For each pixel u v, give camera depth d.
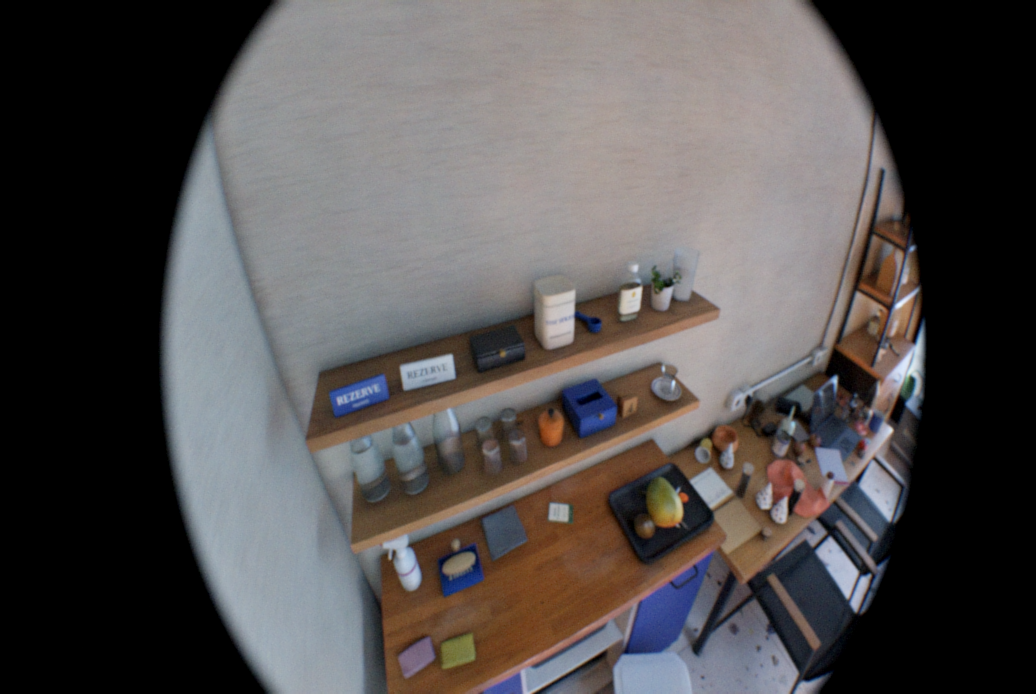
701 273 1.358
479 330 1.038
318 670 0.688
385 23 0.666
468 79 0.779
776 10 1.015
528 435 1.166
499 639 1.046
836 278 1.881
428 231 0.881
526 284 1.058
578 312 1.088
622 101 0.950
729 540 1.420
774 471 1.668
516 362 0.913
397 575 1.195
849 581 1.889
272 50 0.591
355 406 0.779
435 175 0.835
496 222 0.945
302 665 0.623
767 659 1.666
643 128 1.009
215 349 0.561
